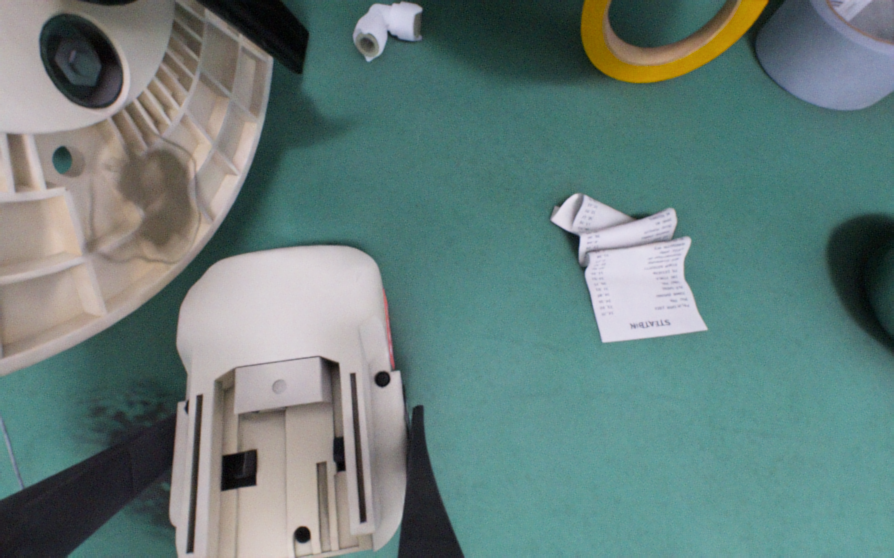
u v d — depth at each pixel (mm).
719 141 278
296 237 238
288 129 267
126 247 139
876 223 258
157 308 219
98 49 113
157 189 139
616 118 282
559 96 287
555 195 256
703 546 188
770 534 191
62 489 100
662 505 193
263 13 114
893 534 193
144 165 131
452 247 240
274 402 128
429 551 78
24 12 90
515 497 192
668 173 266
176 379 206
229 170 183
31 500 94
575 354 219
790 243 250
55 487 99
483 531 186
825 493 198
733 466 201
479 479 194
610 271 235
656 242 227
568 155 268
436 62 295
